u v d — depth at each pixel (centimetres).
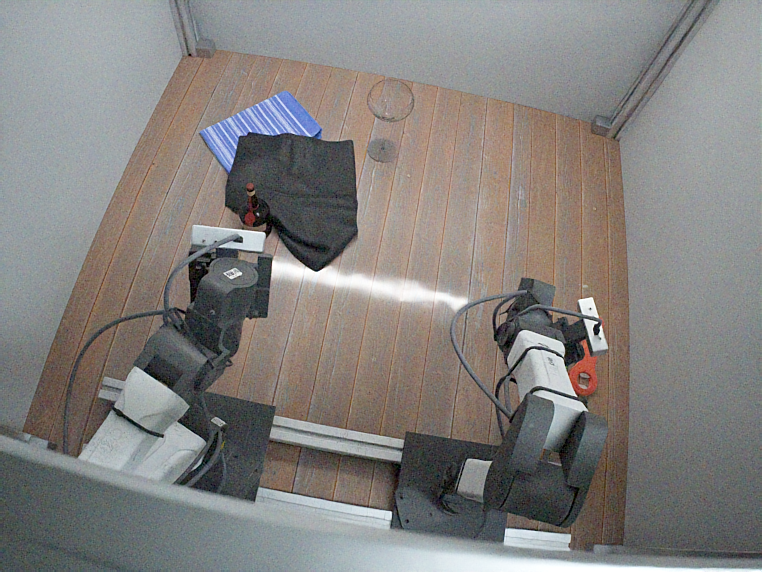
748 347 69.5
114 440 50.3
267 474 89.7
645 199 111.1
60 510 7.5
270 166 113.2
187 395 55.3
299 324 101.5
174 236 106.0
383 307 104.7
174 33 118.3
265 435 88.0
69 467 7.8
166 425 55.3
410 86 129.2
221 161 113.1
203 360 55.6
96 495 7.7
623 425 99.9
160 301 100.2
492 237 113.9
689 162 94.5
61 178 87.4
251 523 7.8
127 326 97.4
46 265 88.0
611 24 103.3
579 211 119.4
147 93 113.1
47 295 90.0
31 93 73.0
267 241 107.8
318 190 112.8
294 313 102.3
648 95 114.1
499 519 86.3
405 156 120.1
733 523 63.4
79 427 88.7
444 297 107.0
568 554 8.5
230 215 109.3
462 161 121.3
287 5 113.3
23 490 7.5
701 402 78.2
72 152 89.0
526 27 108.9
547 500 49.7
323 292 104.7
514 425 52.6
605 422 51.1
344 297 104.7
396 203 114.7
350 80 128.0
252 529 7.8
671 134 102.9
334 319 102.7
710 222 84.8
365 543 7.9
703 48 92.7
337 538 7.9
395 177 117.4
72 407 89.9
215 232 63.5
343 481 90.7
